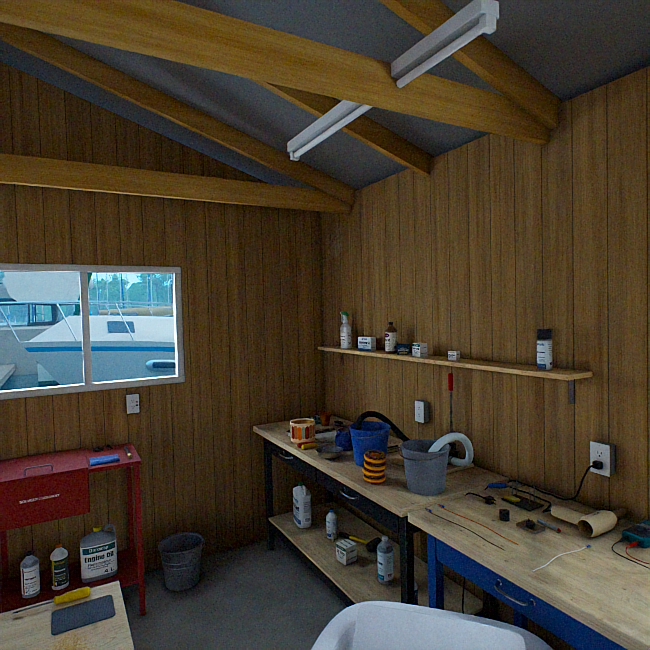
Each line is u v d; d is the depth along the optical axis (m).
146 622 2.650
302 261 3.695
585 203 1.878
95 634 1.372
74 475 2.517
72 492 2.514
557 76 1.852
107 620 1.433
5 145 2.742
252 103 2.574
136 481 2.680
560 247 1.979
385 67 1.580
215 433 3.380
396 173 2.966
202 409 3.331
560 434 2.014
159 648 2.440
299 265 3.683
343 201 3.320
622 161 1.750
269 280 3.562
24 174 2.403
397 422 2.996
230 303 3.417
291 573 3.105
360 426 2.562
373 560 2.775
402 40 1.863
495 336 2.294
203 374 3.330
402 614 1.431
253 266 3.498
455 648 1.327
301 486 3.267
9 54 2.685
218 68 1.328
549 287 2.031
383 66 1.576
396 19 1.768
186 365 3.271
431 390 2.707
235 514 3.463
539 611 1.449
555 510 1.788
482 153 2.317
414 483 2.085
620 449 1.799
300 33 1.961
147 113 2.983
